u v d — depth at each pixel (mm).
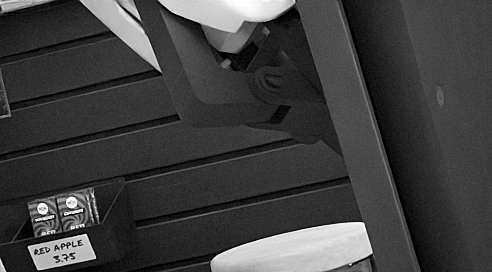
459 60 326
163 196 2231
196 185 2219
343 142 307
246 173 2203
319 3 293
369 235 316
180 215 2245
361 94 300
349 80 299
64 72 2243
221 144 2206
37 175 2266
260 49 439
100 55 2229
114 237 2121
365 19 296
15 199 2283
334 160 2175
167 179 2227
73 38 2235
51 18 2238
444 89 312
